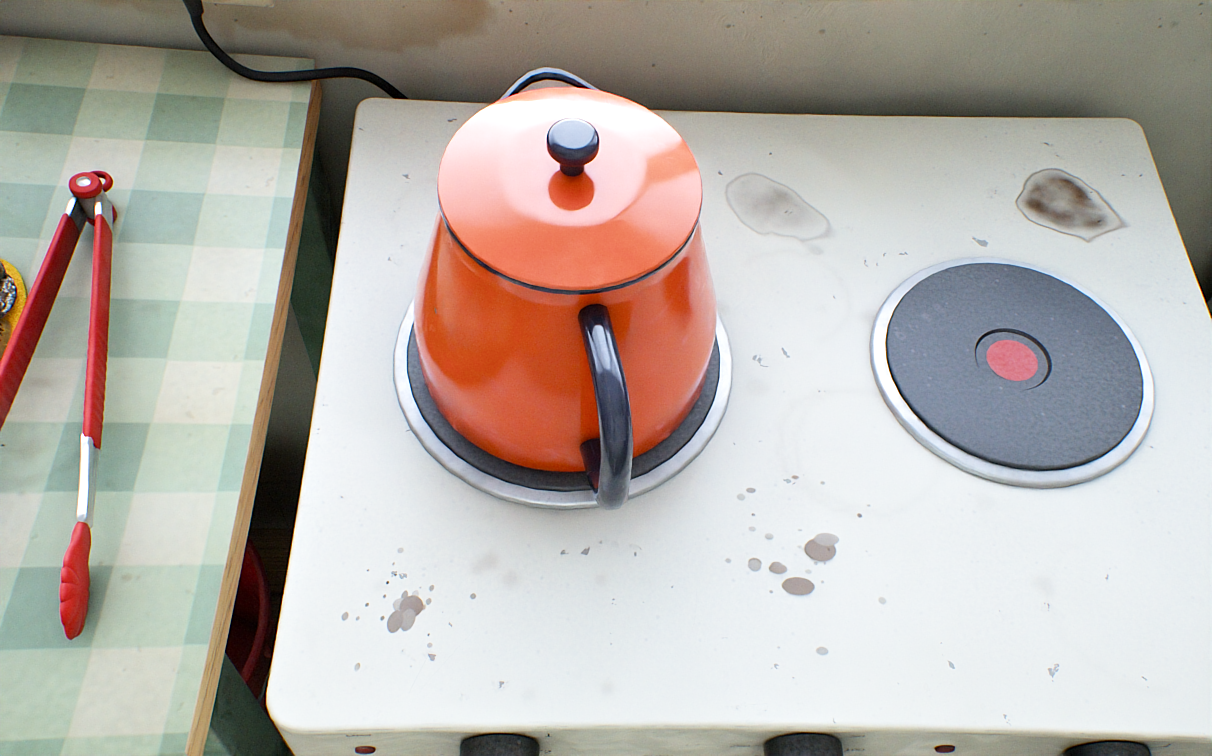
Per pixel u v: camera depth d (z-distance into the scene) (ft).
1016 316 2.217
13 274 2.086
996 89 2.639
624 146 1.728
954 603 1.910
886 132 2.506
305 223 2.689
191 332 2.067
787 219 2.351
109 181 2.170
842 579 1.919
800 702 1.800
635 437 1.905
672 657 1.824
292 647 1.793
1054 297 2.249
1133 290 2.305
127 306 2.088
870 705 1.806
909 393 2.103
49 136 2.290
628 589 1.881
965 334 2.186
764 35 2.483
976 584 1.932
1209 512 2.041
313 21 2.433
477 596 1.857
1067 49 2.552
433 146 2.392
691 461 2.020
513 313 1.683
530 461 1.924
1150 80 2.639
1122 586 1.951
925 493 2.020
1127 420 2.103
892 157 2.466
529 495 1.947
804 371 2.146
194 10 2.293
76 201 2.135
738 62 2.543
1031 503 2.025
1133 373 2.161
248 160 2.298
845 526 1.973
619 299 1.666
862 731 1.796
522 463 1.938
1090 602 1.930
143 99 2.363
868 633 1.870
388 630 1.817
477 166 1.698
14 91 2.345
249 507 1.967
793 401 2.107
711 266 2.270
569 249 1.627
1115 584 1.952
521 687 1.781
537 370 1.745
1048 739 1.904
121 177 2.249
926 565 1.944
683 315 1.792
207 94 2.385
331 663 1.783
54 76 2.376
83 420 1.874
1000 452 2.047
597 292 1.627
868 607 1.895
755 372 2.137
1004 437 2.065
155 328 2.067
